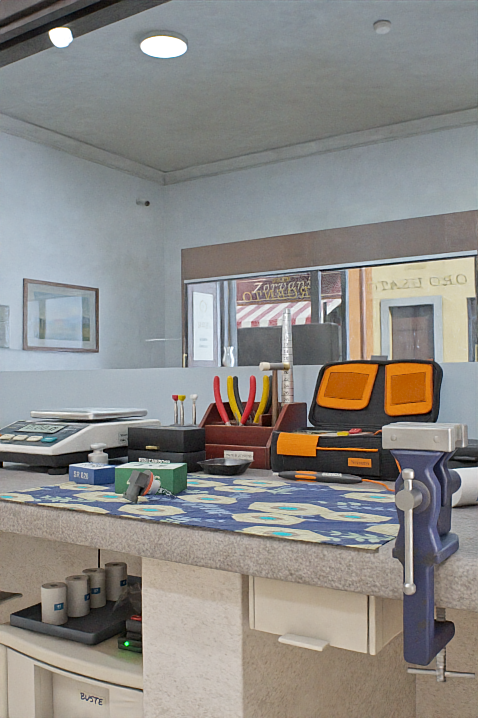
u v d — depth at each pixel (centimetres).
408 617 52.9
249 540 63.9
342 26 411.6
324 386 116.4
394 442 54.3
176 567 73.4
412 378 108.7
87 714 100.0
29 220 571.8
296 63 461.4
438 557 51.8
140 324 682.5
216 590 70.5
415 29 415.2
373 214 591.7
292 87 500.5
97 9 156.2
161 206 713.5
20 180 564.9
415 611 52.6
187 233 699.9
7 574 164.2
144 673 75.5
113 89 500.0
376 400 110.5
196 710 71.6
